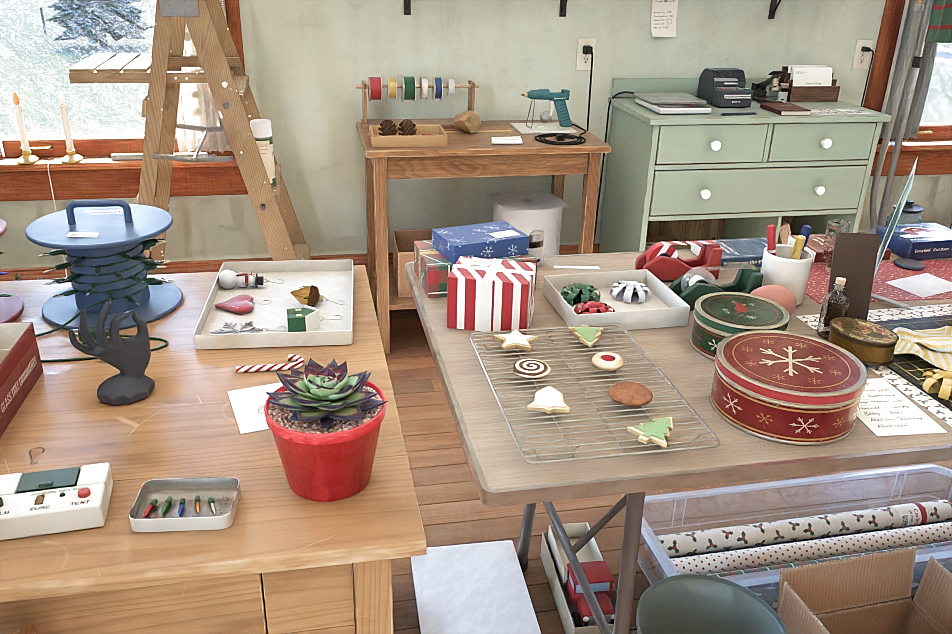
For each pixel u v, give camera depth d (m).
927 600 1.596
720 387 1.120
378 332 1.386
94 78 2.313
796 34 3.185
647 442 1.023
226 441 1.076
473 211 3.227
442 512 2.103
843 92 3.323
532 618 1.707
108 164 2.848
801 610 1.471
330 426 0.917
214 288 1.489
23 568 0.853
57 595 0.842
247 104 2.764
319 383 0.949
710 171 2.876
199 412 1.140
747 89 2.953
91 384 1.202
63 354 1.285
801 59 3.231
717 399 1.130
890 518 1.980
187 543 0.894
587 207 2.812
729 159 2.871
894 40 3.252
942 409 1.158
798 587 1.558
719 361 1.117
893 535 1.927
